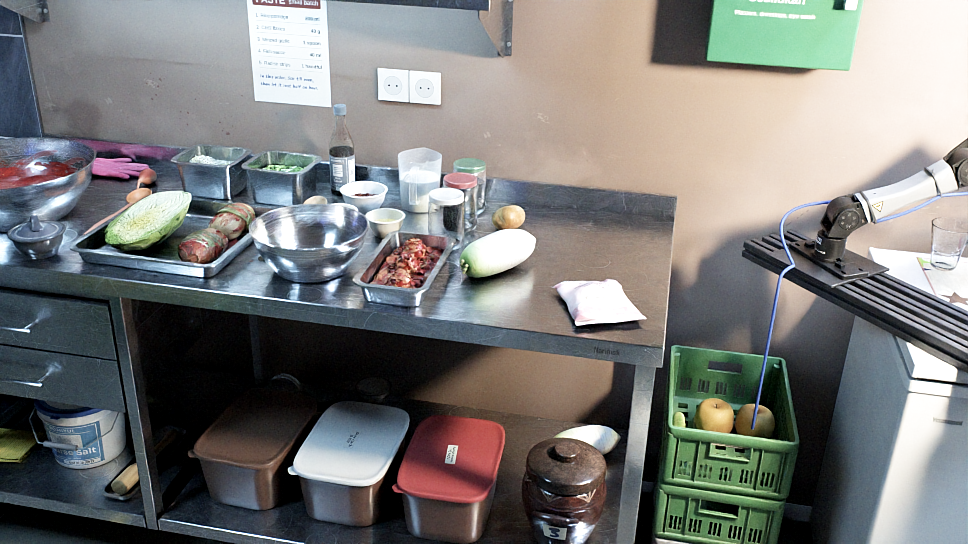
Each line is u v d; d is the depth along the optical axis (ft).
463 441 7.782
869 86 7.243
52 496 7.801
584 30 7.517
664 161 7.834
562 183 8.105
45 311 6.913
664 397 8.791
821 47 6.767
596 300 6.269
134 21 8.305
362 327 6.330
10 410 9.347
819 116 7.416
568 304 6.309
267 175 7.784
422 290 6.201
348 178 8.085
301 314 6.390
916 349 6.067
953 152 6.567
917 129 7.302
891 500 6.376
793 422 7.288
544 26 7.570
